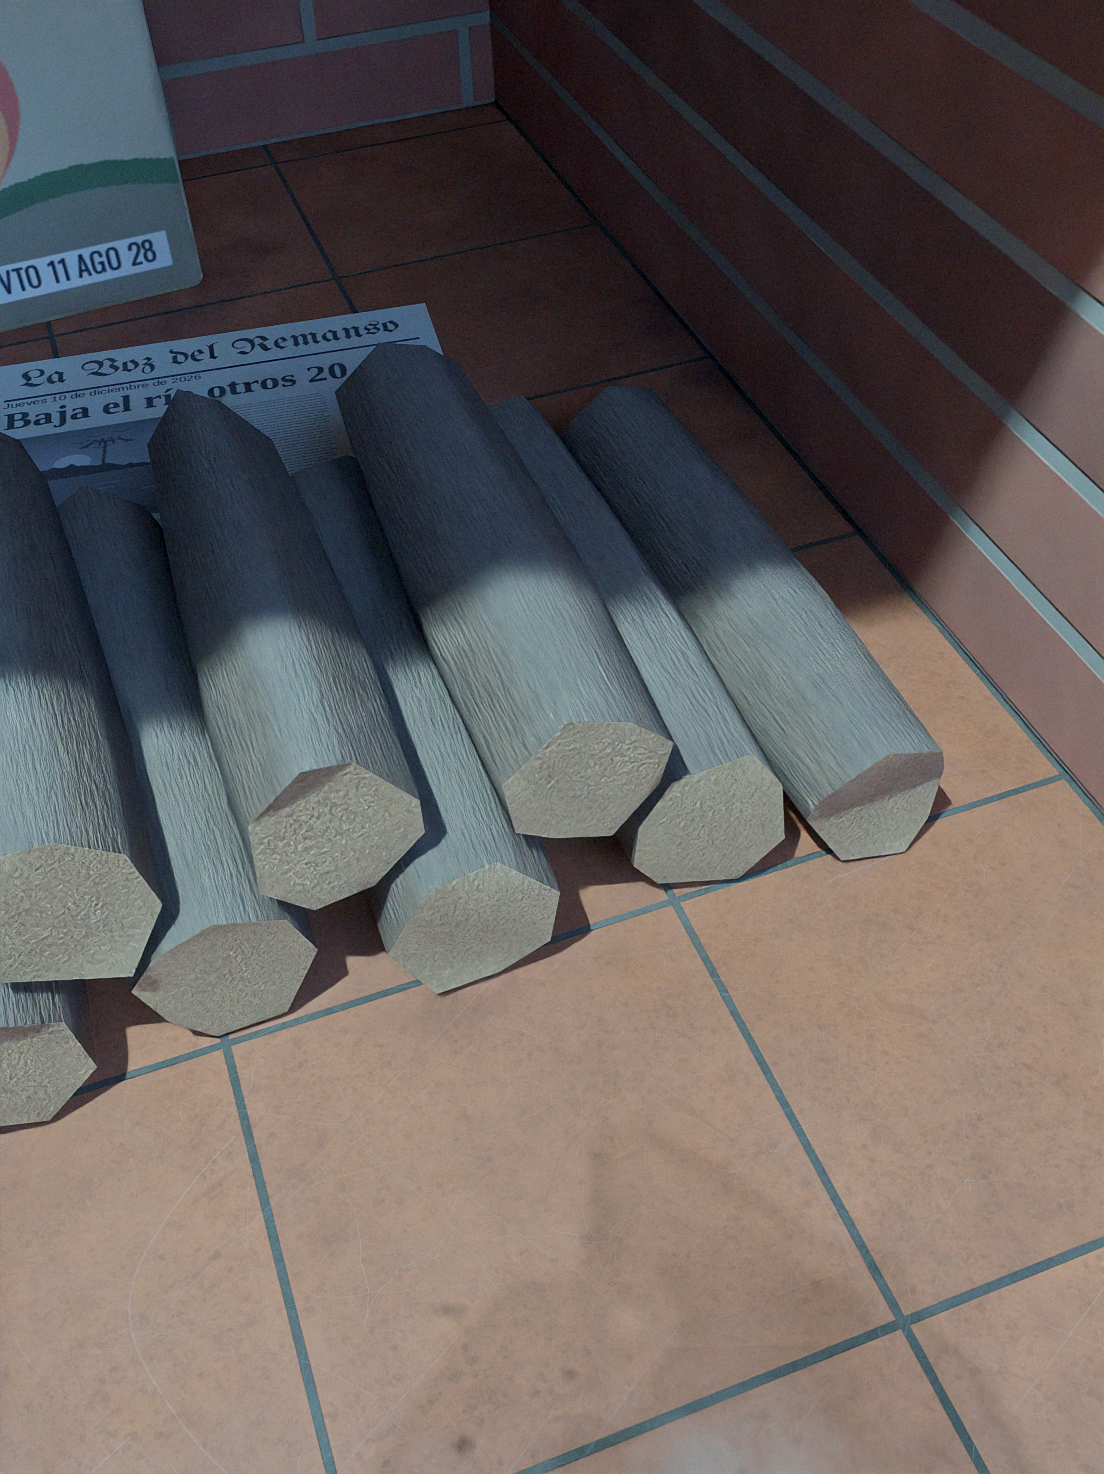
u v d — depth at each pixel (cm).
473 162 116.5
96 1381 50.8
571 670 57.2
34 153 93.5
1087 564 62.8
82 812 52.2
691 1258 53.2
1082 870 65.0
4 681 55.6
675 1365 50.6
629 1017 60.4
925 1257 52.9
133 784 58.1
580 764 56.6
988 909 63.7
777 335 85.3
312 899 56.2
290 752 52.6
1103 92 53.9
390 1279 53.0
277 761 53.2
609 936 63.3
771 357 86.8
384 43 117.6
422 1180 55.7
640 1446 48.8
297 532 67.0
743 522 71.6
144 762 60.8
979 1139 56.1
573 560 64.4
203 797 59.8
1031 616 68.0
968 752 70.2
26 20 88.3
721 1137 56.5
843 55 70.2
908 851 66.1
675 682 63.4
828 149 73.9
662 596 67.2
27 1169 56.5
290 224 110.1
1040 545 65.7
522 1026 60.3
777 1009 60.5
